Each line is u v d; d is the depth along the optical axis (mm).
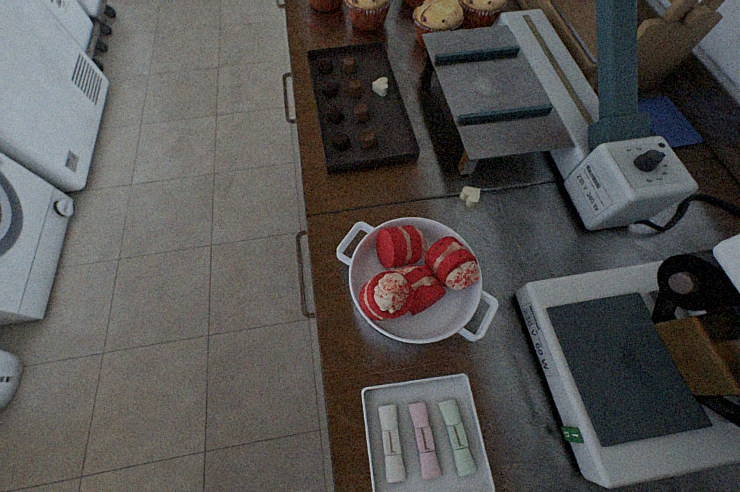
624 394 316
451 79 488
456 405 344
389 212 455
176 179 1572
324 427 1138
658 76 539
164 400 1169
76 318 1290
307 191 469
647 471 293
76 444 1112
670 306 287
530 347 381
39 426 1134
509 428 346
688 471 295
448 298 397
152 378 1199
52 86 1412
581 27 607
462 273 352
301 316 1300
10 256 1180
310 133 515
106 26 1969
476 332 388
